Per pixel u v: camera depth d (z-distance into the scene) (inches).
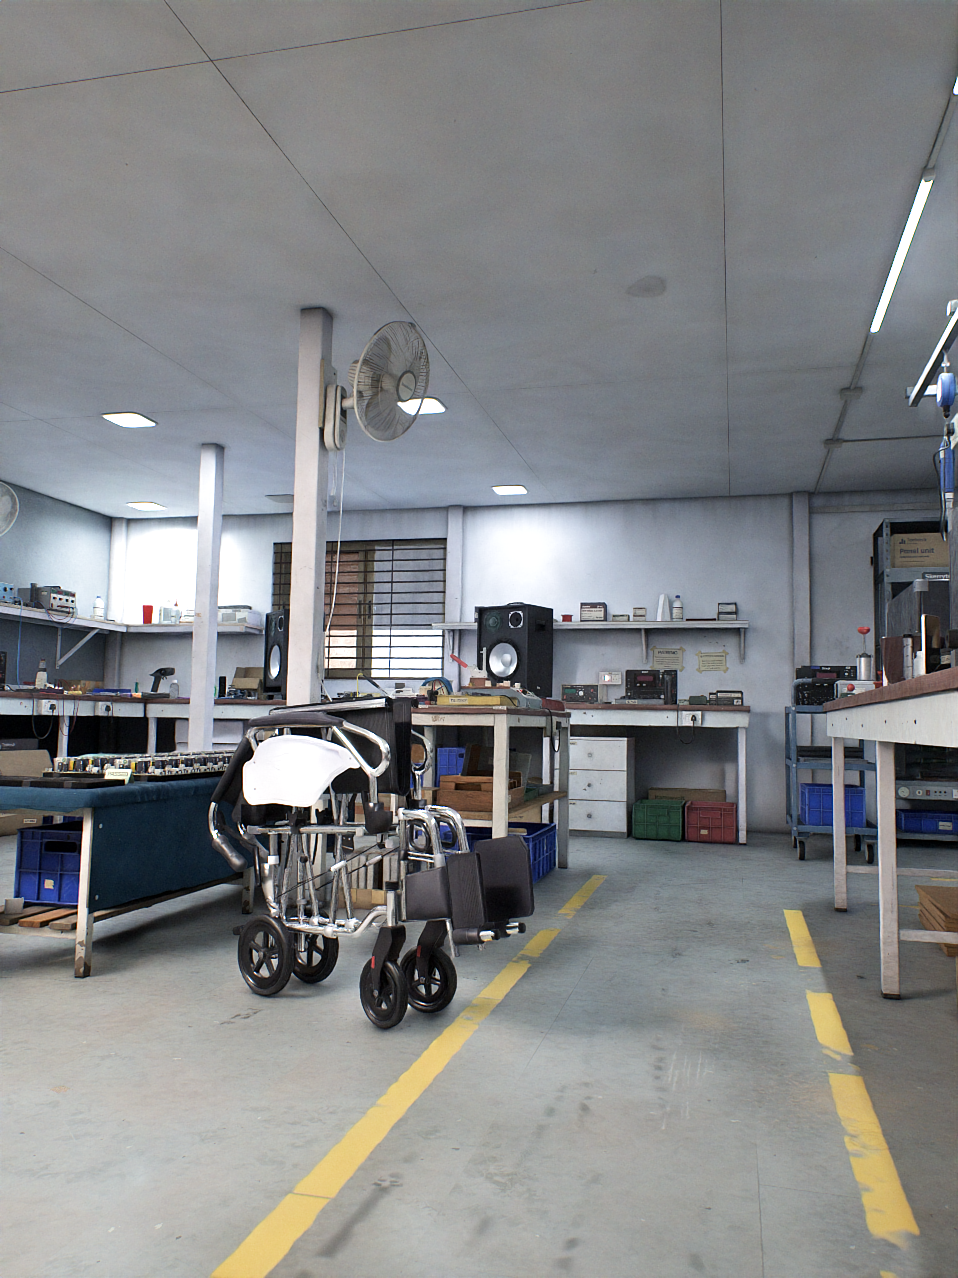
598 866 190.84
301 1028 87.61
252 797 100.48
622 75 96.59
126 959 111.65
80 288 146.67
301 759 97.09
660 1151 63.76
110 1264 49.81
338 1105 70.33
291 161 112.30
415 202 120.49
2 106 103.70
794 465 237.15
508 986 102.61
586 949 120.17
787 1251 52.10
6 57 96.08
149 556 312.00
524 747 277.27
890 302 146.44
